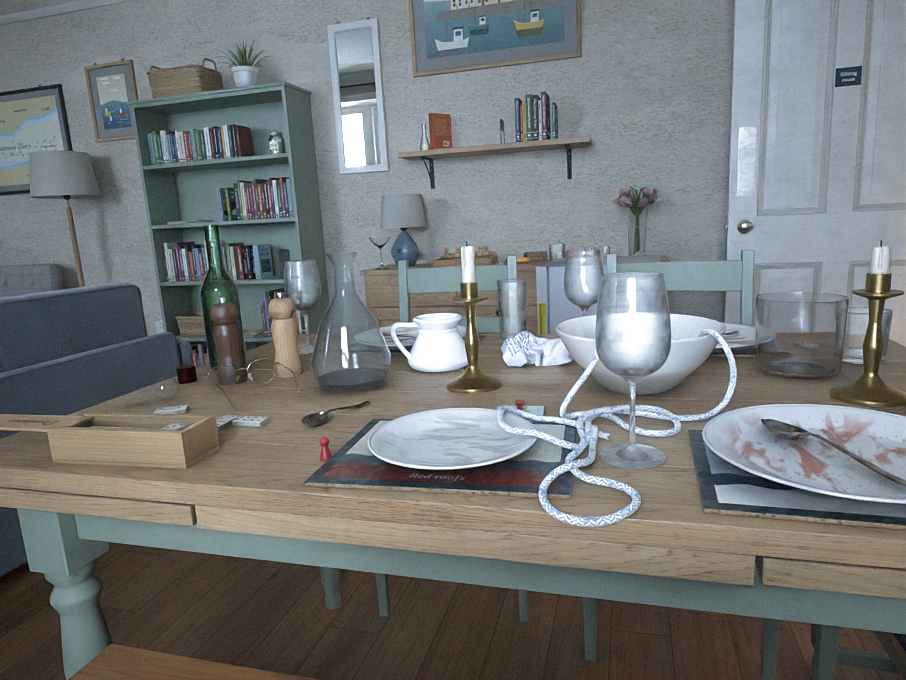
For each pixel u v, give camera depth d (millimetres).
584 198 3136
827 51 2357
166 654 844
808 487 526
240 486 662
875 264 814
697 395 903
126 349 2203
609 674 1365
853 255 2455
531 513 572
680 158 2978
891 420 689
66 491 730
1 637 1605
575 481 631
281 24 3385
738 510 542
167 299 3663
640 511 560
